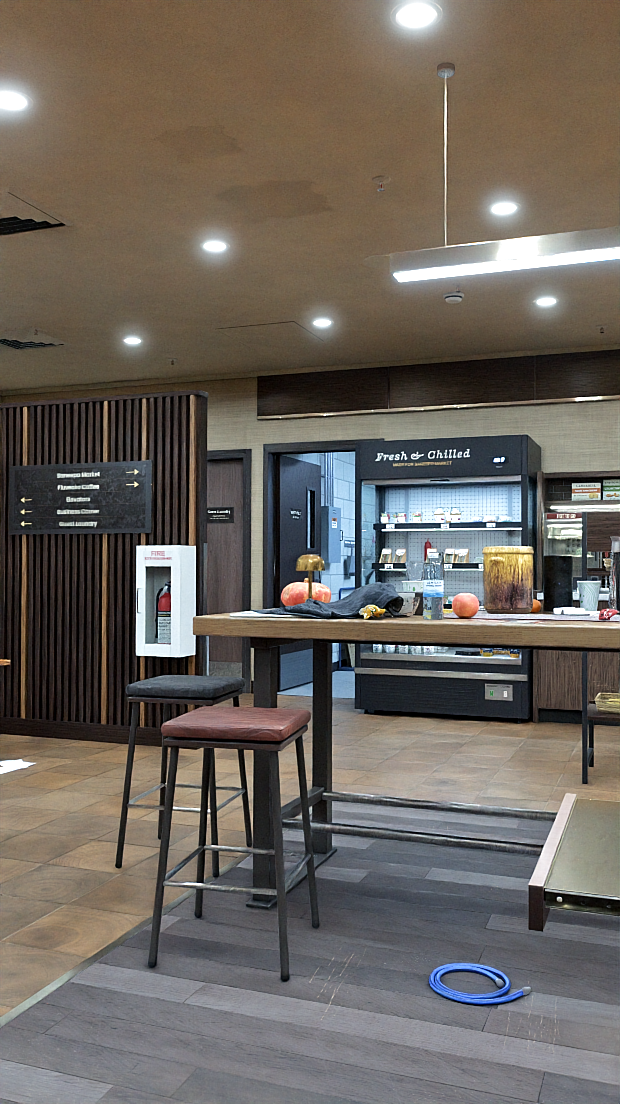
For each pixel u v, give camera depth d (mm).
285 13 2847
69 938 2733
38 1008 2300
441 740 5877
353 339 6921
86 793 4477
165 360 7646
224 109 3446
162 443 5682
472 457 6630
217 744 2535
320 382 7838
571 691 6479
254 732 2503
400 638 2757
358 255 5055
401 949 2662
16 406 6051
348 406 7747
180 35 2966
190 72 3188
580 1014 2278
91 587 5835
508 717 6517
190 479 5600
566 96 3343
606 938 2746
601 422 7059
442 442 6708
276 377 7980
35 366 7892
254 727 2515
